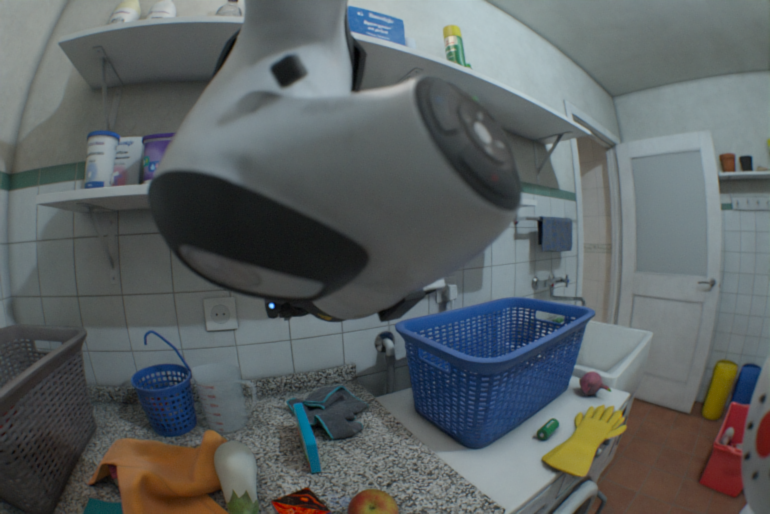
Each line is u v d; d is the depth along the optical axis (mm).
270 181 101
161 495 266
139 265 575
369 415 643
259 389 708
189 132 100
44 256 423
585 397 665
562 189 1352
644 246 1673
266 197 101
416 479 419
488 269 1091
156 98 564
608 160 1919
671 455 876
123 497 203
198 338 648
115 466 259
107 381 512
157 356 592
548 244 1150
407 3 901
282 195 105
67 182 455
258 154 98
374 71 700
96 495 205
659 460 897
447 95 106
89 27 396
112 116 505
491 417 528
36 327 350
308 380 772
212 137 97
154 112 567
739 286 1012
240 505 289
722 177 1063
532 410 629
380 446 522
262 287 138
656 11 731
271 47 130
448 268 141
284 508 285
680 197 1362
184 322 632
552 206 1301
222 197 95
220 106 105
